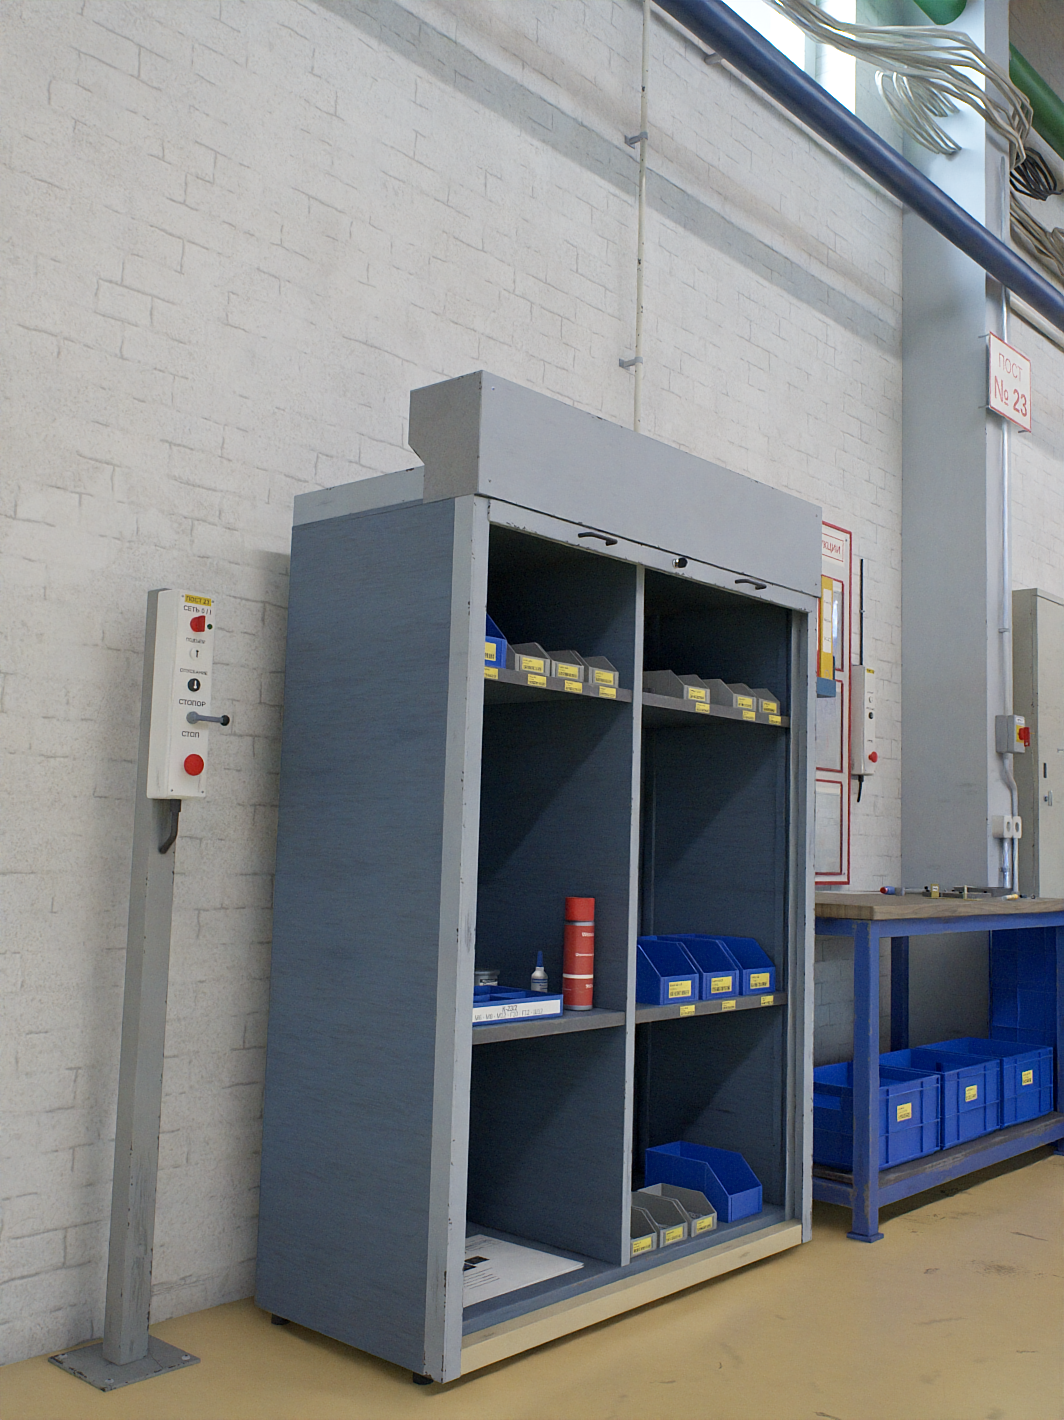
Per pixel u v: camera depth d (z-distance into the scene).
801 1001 3.403
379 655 2.677
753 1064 3.471
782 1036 3.414
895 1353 2.671
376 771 2.650
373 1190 2.543
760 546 3.271
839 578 4.908
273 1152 2.749
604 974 2.955
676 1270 2.915
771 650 3.554
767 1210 3.327
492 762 3.241
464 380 2.588
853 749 4.914
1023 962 4.760
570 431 2.746
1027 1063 4.352
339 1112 2.627
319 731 2.779
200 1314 2.772
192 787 2.561
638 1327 2.773
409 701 2.606
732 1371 2.554
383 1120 2.543
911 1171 3.623
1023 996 4.749
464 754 2.493
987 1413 2.396
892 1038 4.940
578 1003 2.891
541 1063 3.050
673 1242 3.028
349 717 2.720
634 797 2.954
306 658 2.830
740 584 3.206
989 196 5.280
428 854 2.531
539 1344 2.579
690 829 3.671
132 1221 2.505
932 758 5.173
